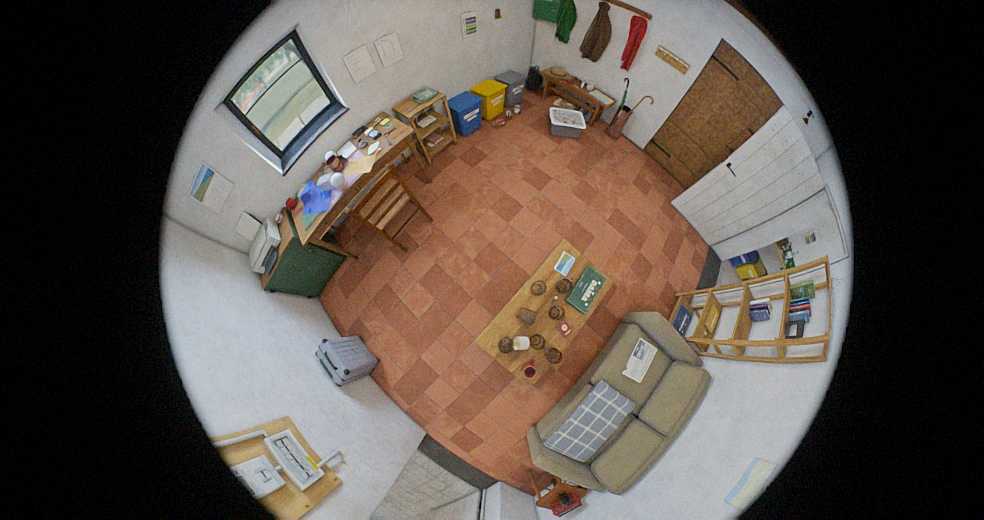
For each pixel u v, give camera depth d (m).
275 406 0.446
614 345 1.424
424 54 1.219
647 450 0.773
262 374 0.505
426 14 0.829
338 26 0.439
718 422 0.568
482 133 2.246
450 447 1.396
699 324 1.204
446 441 1.413
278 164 0.921
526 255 1.876
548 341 1.261
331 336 1.480
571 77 2.038
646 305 1.777
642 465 0.708
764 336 0.605
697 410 0.820
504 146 2.194
